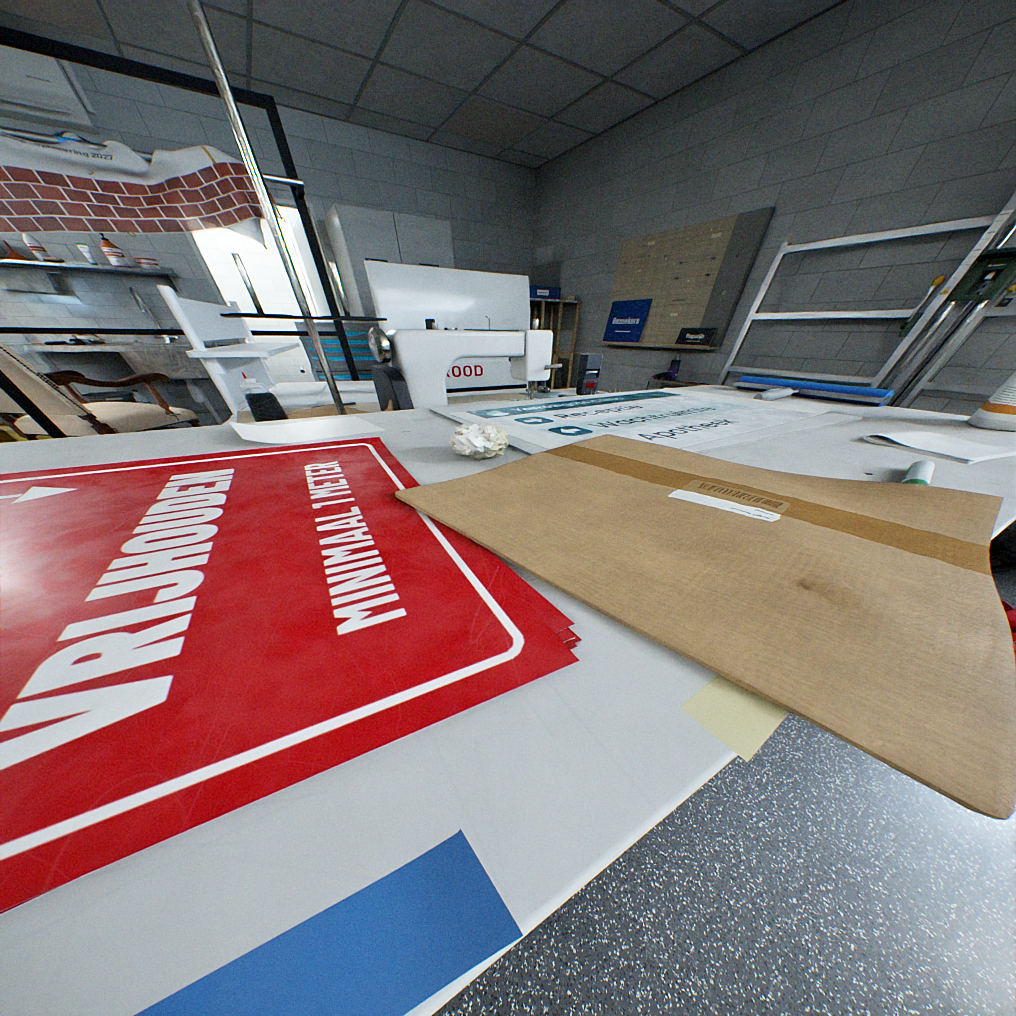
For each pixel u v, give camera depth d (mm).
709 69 2020
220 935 80
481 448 349
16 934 80
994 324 1608
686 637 156
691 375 2853
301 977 75
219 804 100
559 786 108
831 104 1740
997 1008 514
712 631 158
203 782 105
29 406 1649
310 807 102
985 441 478
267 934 80
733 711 129
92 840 93
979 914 597
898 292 1801
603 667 146
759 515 251
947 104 1491
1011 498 308
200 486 298
